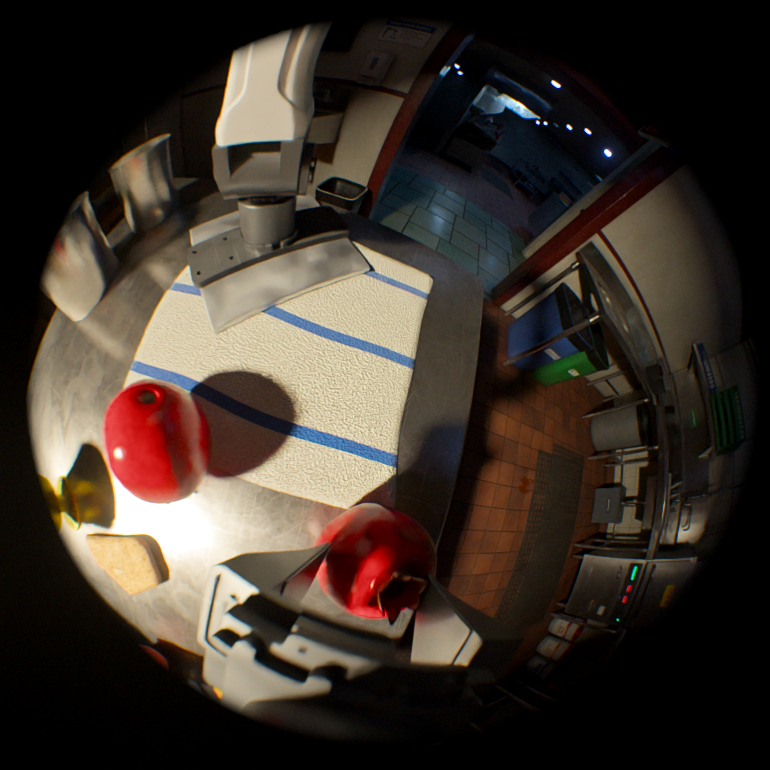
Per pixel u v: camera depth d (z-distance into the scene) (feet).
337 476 0.603
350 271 0.786
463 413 0.820
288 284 0.684
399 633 0.475
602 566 3.275
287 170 0.353
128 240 0.451
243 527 0.462
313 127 1.925
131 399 0.243
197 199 0.656
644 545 3.092
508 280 5.327
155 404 0.281
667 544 2.155
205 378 0.536
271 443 0.564
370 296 0.821
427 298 0.919
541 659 2.470
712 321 1.807
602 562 3.365
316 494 0.567
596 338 4.521
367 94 1.752
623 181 1.643
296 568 0.213
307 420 0.621
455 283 1.027
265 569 0.174
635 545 3.451
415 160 8.212
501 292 5.496
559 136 9.846
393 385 0.747
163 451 0.259
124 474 0.189
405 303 0.868
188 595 0.284
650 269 2.592
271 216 0.529
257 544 0.460
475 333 0.967
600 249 3.099
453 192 7.906
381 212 5.503
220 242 0.593
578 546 4.503
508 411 4.883
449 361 0.865
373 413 0.696
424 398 0.780
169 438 0.278
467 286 1.055
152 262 0.514
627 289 3.445
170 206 0.536
